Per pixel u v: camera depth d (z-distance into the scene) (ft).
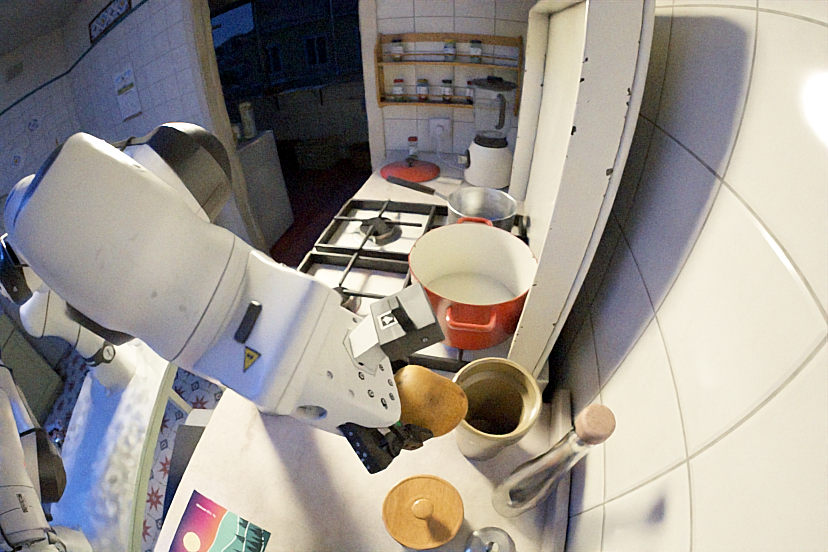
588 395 1.353
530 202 2.547
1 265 0.562
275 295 0.472
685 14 0.456
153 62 3.499
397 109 3.972
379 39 3.185
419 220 3.119
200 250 0.457
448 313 1.587
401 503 1.102
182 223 0.437
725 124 0.463
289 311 0.449
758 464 0.303
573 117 0.751
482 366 1.383
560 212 0.976
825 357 0.199
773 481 0.245
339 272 2.613
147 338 0.429
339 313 0.847
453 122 3.959
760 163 0.365
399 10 2.925
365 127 10.865
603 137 0.761
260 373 0.420
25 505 0.281
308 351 0.448
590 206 0.929
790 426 0.251
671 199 0.793
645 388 0.857
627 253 1.141
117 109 4.238
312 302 0.454
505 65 3.186
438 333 0.727
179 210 0.436
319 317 0.460
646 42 0.513
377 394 0.764
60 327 1.429
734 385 0.447
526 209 2.755
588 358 1.451
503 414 1.522
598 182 0.864
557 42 1.514
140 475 1.627
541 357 1.523
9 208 0.462
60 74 2.971
